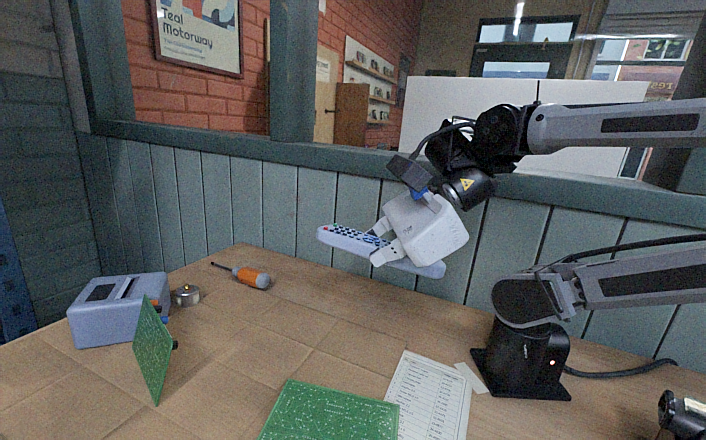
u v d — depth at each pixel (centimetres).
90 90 88.4
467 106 197.7
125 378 35.4
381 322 50.0
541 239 51.8
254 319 47.3
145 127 82.8
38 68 87.6
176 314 46.9
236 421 31.6
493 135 36.2
